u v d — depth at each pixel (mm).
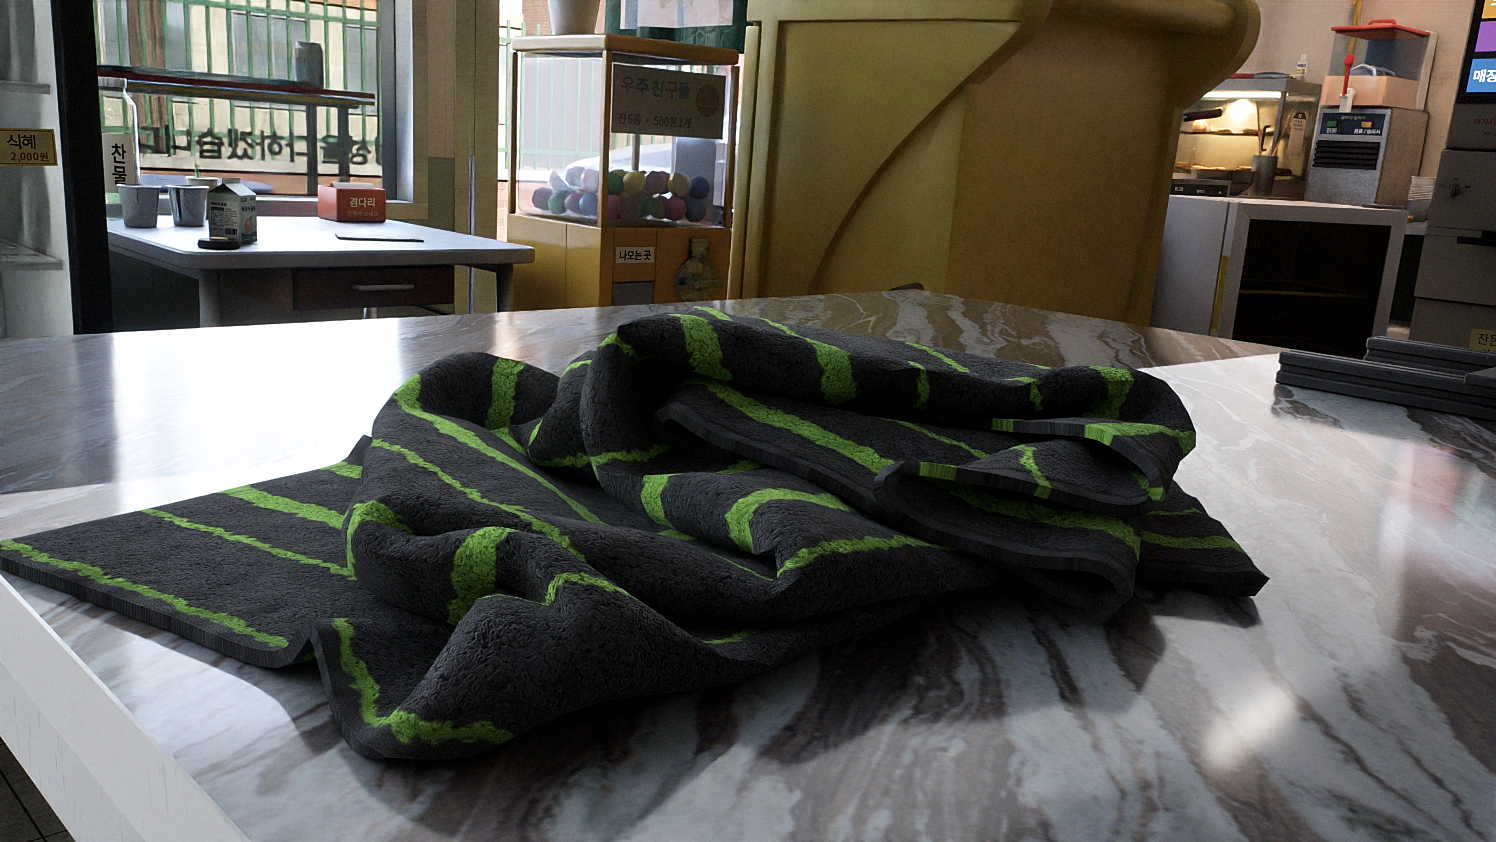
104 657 299
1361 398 748
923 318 988
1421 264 2598
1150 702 309
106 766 291
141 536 371
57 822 1679
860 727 285
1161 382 442
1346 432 647
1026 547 354
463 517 312
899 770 267
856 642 334
